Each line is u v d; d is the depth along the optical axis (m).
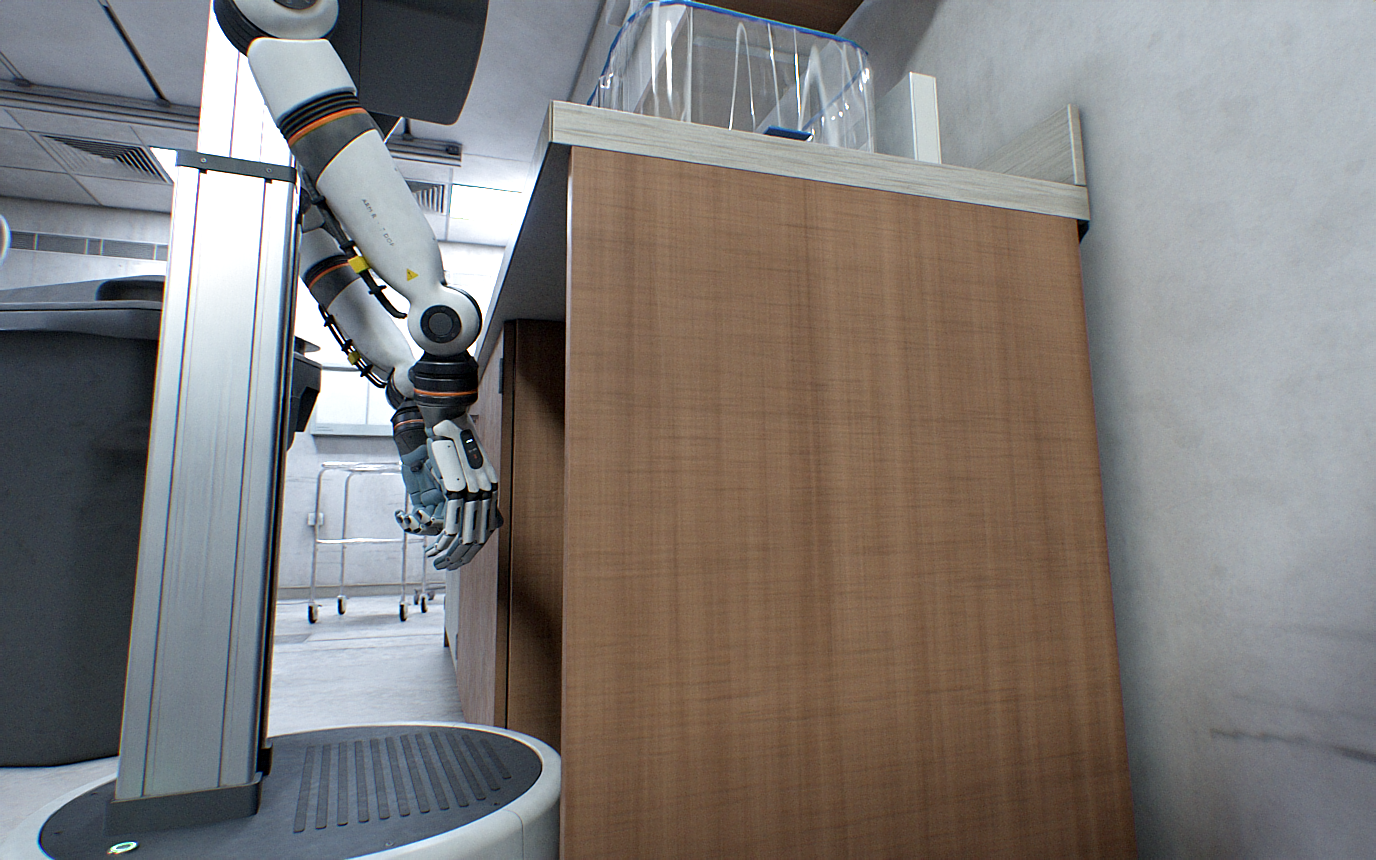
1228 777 0.695
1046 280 0.824
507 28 3.698
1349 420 0.615
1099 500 0.802
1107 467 0.831
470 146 4.841
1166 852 0.749
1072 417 0.807
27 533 1.793
